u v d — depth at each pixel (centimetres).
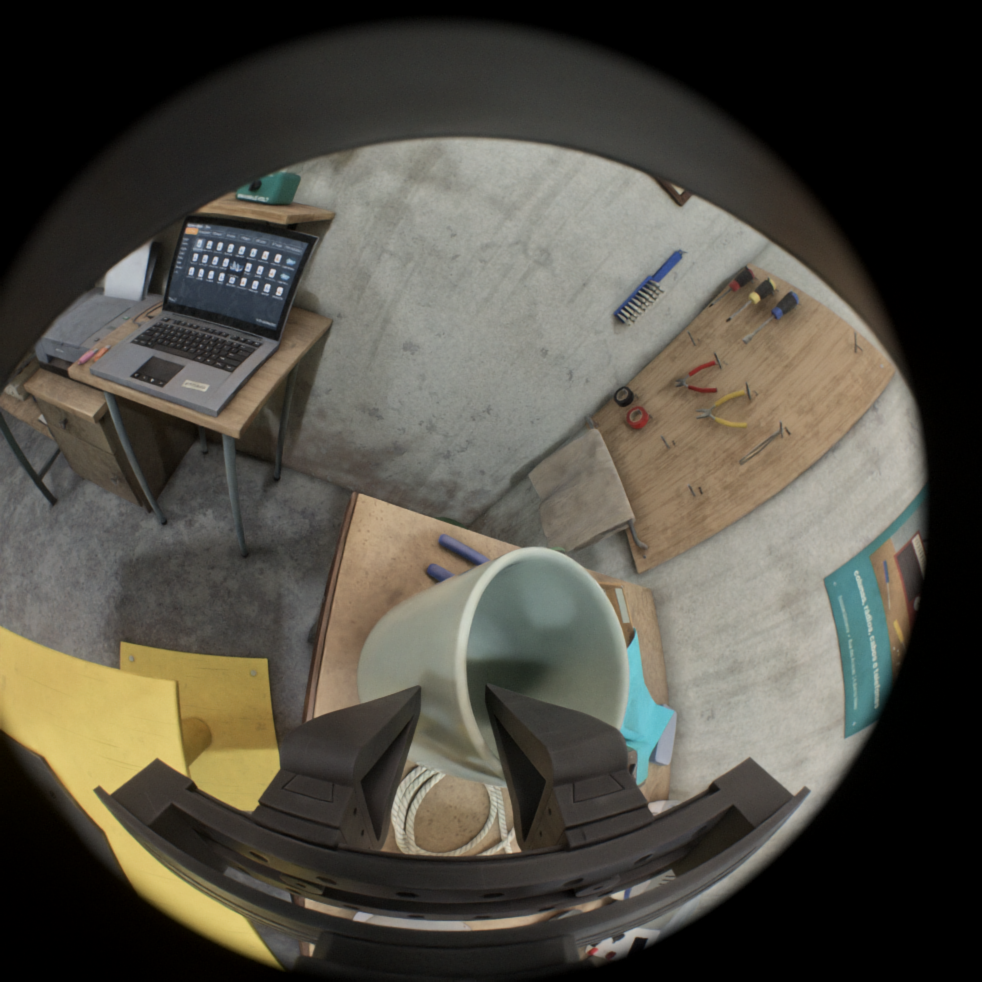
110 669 11.7
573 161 29.3
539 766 5.0
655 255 42.9
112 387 28.4
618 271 49.9
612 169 28.0
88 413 35.1
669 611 48.1
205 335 41.5
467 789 19.2
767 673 22.9
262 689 71.4
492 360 77.1
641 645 42.3
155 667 55.2
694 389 50.0
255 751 58.6
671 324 57.0
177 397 33.2
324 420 97.6
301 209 35.3
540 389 83.2
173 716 13.2
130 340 31.4
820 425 20.9
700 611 41.4
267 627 84.0
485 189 39.4
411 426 98.8
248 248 35.0
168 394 32.5
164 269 44.5
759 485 34.4
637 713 33.2
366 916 6.5
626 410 73.6
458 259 54.6
